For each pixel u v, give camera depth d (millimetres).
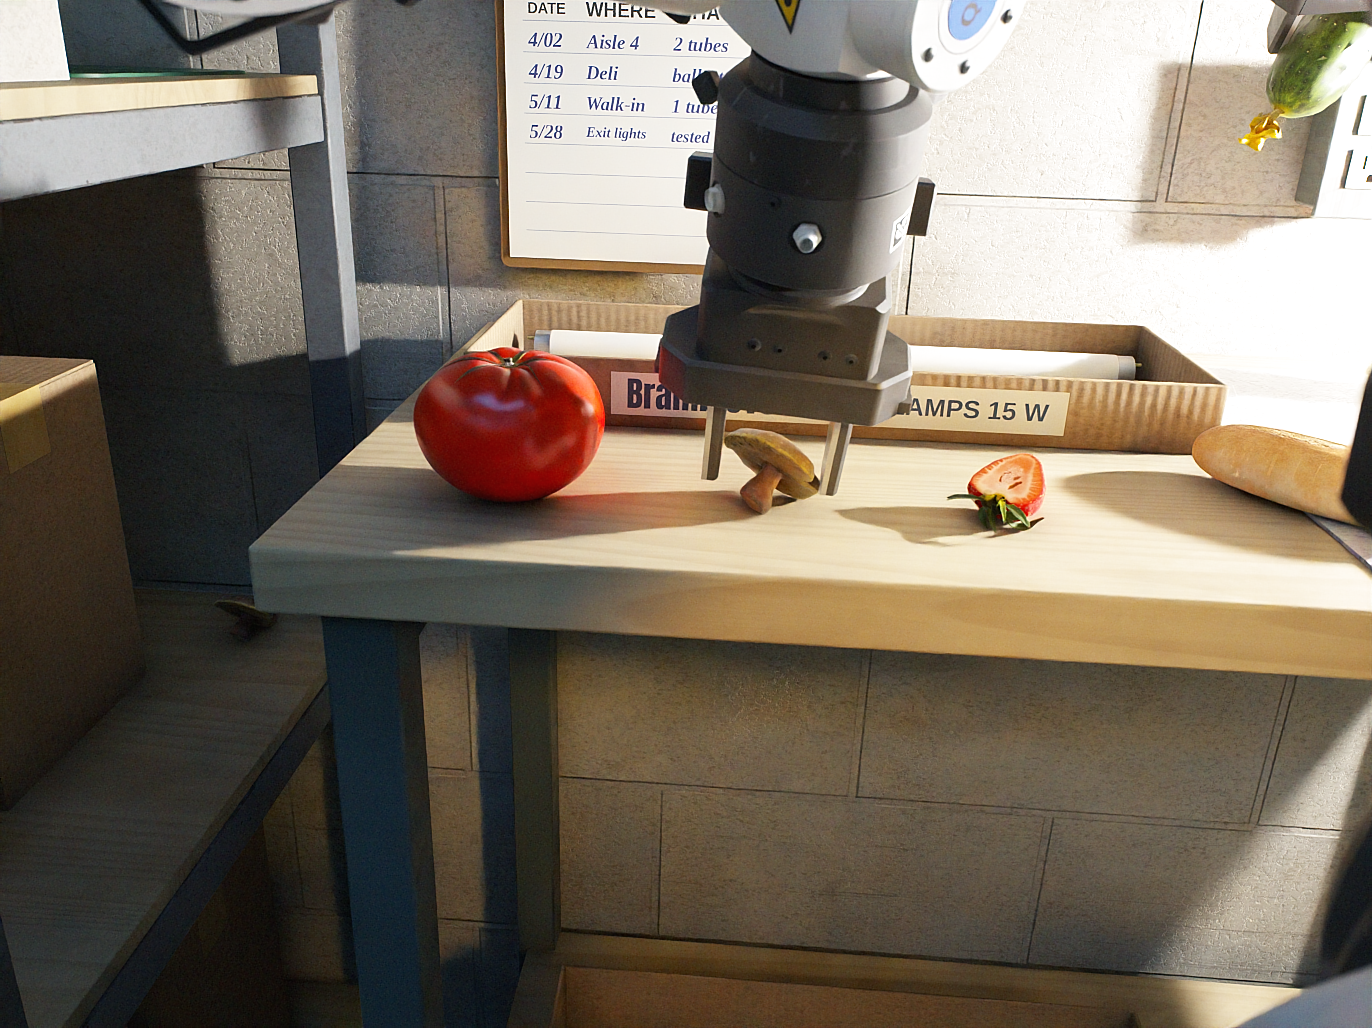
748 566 538
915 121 447
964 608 526
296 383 1063
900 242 486
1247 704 1110
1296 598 521
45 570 823
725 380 533
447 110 961
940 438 719
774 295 496
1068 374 820
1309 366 932
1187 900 1201
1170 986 1181
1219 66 902
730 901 1248
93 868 743
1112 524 599
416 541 554
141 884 730
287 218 1005
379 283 1021
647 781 1198
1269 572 547
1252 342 981
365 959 674
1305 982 1229
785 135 437
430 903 687
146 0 253
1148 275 966
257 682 964
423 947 677
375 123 969
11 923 695
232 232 1014
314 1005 1267
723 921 1260
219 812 801
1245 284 963
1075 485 653
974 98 925
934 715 1142
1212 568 550
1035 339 856
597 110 924
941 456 695
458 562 538
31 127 553
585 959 1194
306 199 938
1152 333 826
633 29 901
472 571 539
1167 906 1206
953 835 1194
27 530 800
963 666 1119
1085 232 957
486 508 596
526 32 908
